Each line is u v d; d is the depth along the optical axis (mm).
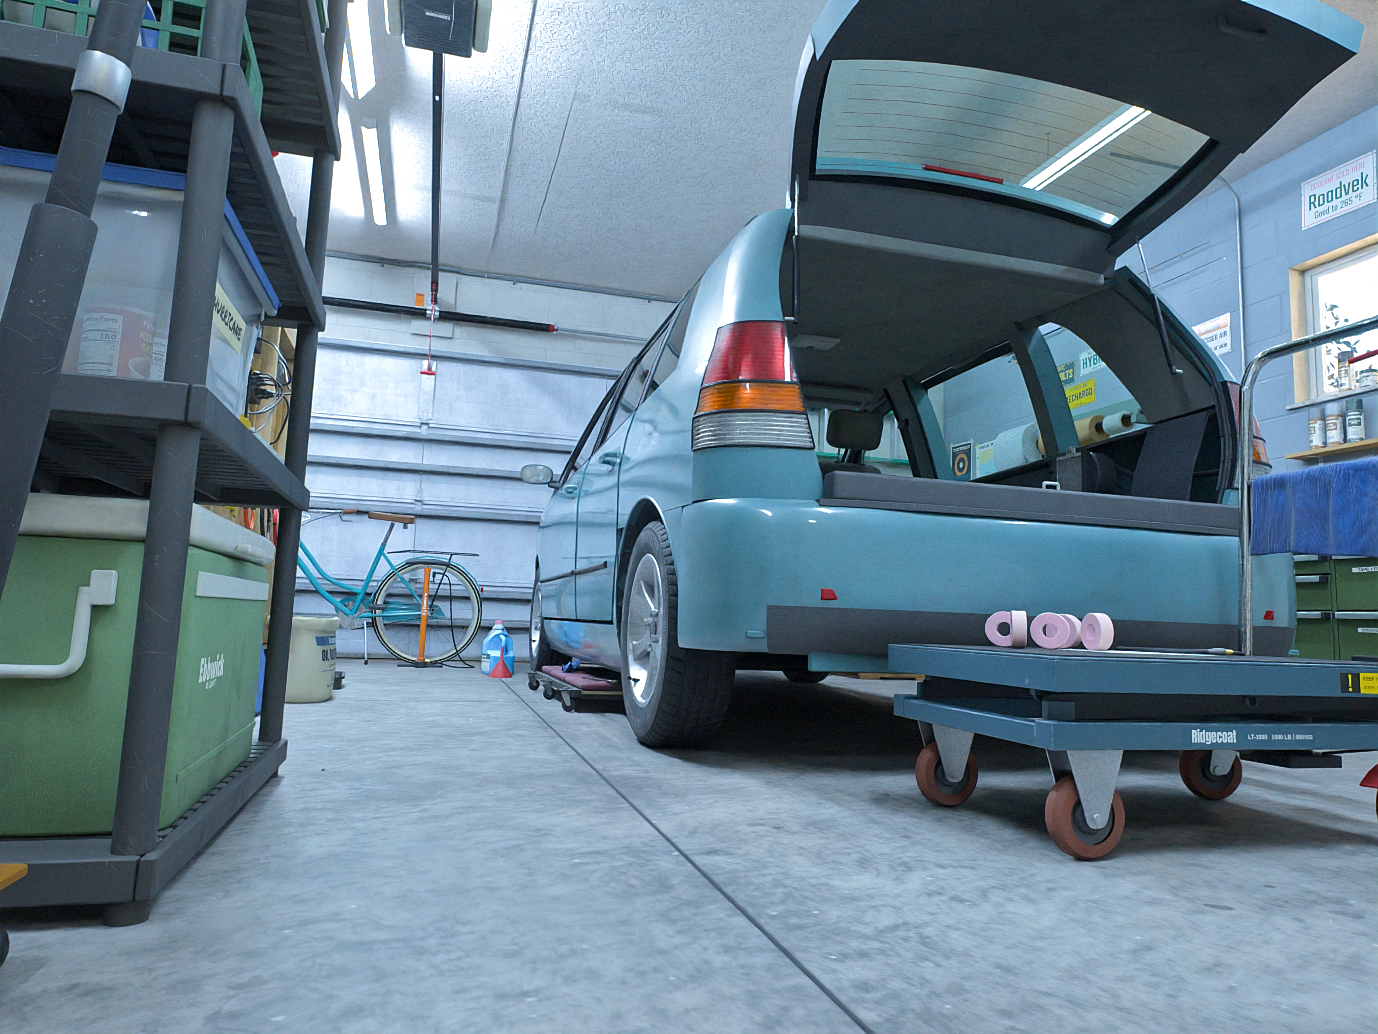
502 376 6370
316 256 1874
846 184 2471
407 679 4348
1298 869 1340
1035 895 1157
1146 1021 790
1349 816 1769
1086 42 2137
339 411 6035
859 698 4221
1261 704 1487
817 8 3564
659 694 2203
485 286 6464
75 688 1018
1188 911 1113
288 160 4940
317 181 1891
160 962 838
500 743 2329
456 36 3289
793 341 3550
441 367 6260
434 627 6044
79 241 721
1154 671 1353
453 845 1296
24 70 996
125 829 936
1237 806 1831
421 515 6103
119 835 936
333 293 6169
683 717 2222
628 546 2714
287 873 1131
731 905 1070
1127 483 3004
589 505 3281
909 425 4020
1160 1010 814
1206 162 2472
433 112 3896
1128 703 1416
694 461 2088
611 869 1203
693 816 1547
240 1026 717
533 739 2426
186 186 1029
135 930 917
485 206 5410
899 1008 798
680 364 2385
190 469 999
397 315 6270
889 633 1915
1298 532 1862
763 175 4910
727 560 1943
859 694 4470
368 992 790
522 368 6402
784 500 1951
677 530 2157
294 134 1879
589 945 922
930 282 2898
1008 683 1409
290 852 1228
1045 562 2014
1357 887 1253
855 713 3487
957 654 1549
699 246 5873
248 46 1303
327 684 3193
